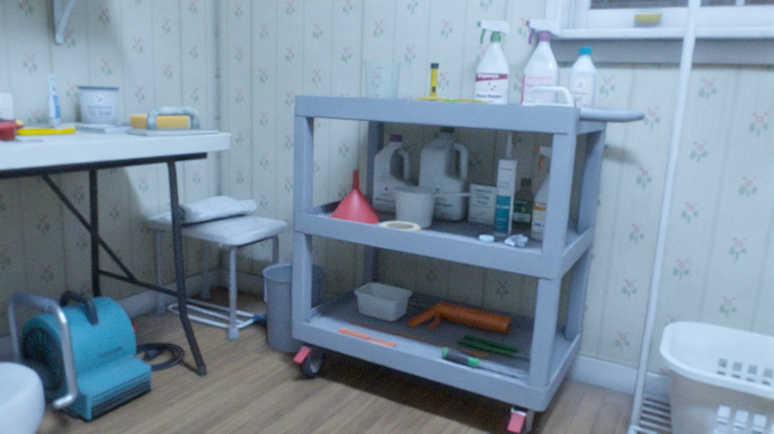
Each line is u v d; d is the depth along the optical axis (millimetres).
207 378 1755
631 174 1675
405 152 1854
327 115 1569
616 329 1765
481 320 1797
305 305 1733
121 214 2101
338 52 2102
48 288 1896
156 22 2119
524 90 1660
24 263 1816
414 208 1660
